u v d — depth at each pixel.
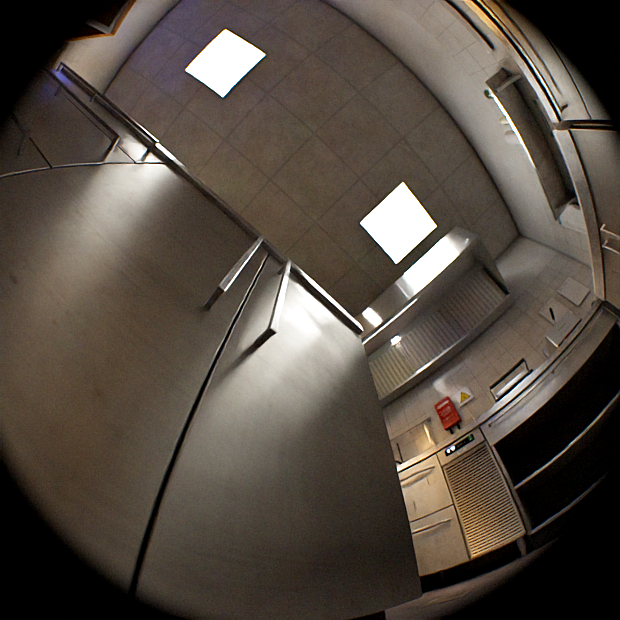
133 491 0.117
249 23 1.536
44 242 0.172
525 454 1.098
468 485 0.905
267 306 0.481
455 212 2.381
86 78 1.282
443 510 0.886
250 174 2.273
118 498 0.104
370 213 2.402
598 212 0.525
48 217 0.188
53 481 0.073
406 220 2.417
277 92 1.920
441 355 2.303
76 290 0.186
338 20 1.529
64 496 0.072
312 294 0.736
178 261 0.359
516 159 1.557
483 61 0.966
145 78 1.724
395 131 2.062
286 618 0.088
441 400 2.052
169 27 1.442
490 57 0.879
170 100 1.887
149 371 0.206
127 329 0.215
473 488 0.870
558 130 0.479
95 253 0.232
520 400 0.958
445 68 1.360
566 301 1.492
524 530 0.476
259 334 0.396
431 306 2.545
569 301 1.461
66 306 0.167
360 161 2.209
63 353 0.142
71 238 0.210
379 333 2.713
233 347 0.328
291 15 1.505
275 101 1.961
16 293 0.121
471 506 0.799
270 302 0.502
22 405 0.085
